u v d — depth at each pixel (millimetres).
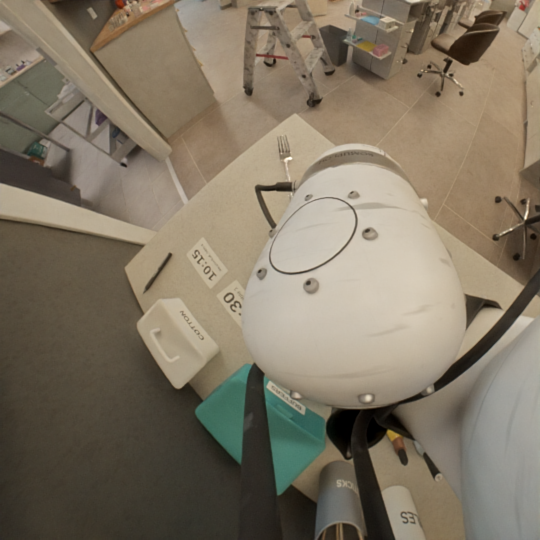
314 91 1401
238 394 105
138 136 807
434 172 1284
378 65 1696
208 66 1711
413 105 1631
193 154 1146
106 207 733
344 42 1513
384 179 79
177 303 187
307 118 1430
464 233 1050
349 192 66
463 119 1619
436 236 52
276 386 147
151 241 249
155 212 858
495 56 2648
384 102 1609
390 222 50
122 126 673
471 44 1227
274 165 397
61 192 427
